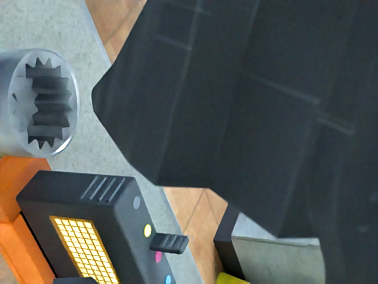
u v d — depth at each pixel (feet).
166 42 0.175
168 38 0.174
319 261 7.086
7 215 0.710
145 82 0.185
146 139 0.181
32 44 0.817
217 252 7.892
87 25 0.928
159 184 0.174
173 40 0.172
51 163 0.861
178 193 6.840
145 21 0.212
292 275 7.485
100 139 0.969
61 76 0.656
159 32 0.179
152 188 1.126
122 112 0.228
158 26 0.181
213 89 0.174
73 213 0.687
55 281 0.456
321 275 7.256
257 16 0.171
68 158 0.896
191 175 0.179
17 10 0.789
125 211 0.670
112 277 0.738
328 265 0.168
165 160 0.173
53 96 0.686
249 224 7.450
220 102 0.176
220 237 7.735
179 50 0.169
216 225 7.845
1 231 0.736
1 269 0.777
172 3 0.174
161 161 0.172
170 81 0.171
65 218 0.698
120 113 0.234
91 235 0.698
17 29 0.790
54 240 0.741
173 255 1.211
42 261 0.769
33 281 0.784
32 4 0.815
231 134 0.177
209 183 0.184
